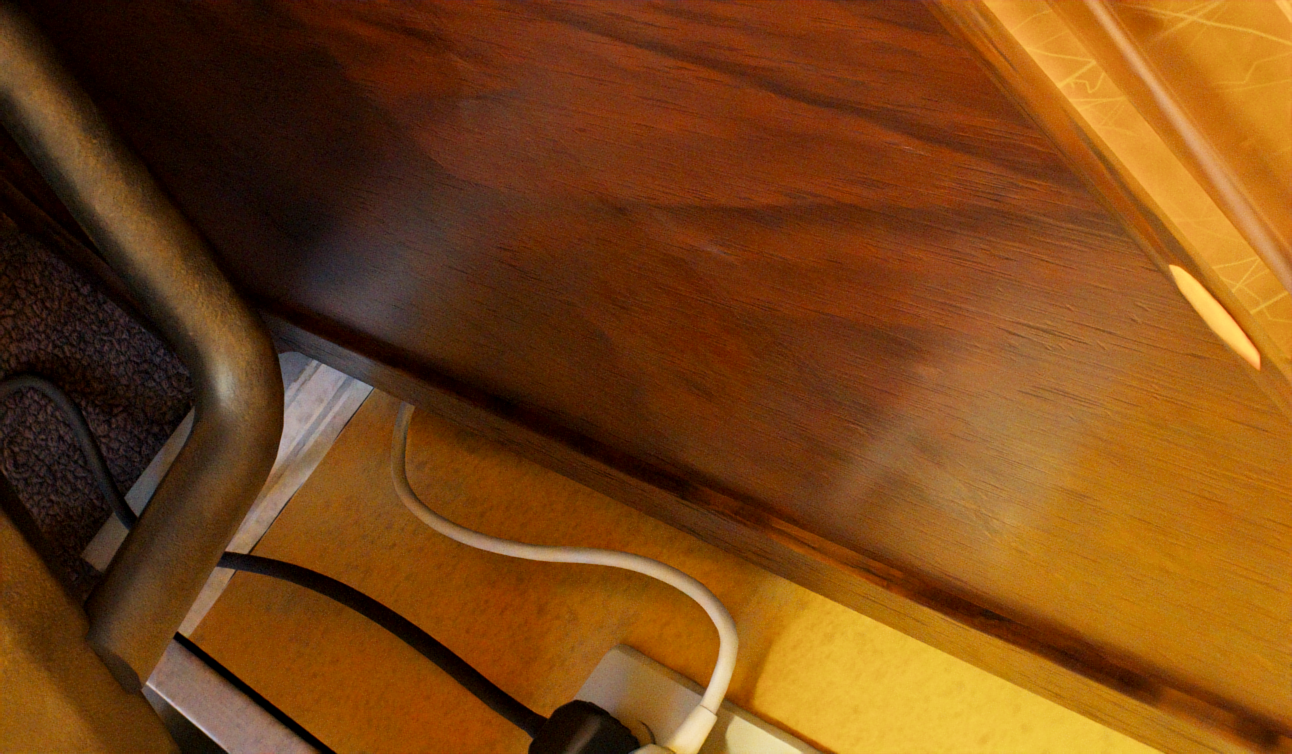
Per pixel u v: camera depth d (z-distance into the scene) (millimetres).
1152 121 208
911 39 304
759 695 705
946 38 296
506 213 531
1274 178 210
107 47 667
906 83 318
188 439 460
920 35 301
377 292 732
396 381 831
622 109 409
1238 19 200
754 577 738
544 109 440
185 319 453
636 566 740
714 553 757
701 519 677
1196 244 216
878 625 690
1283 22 200
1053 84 205
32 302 964
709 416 579
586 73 404
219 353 457
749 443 577
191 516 446
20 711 418
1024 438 425
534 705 770
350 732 826
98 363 982
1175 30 200
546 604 798
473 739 780
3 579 414
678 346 536
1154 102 206
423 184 559
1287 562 389
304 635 881
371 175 588
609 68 394
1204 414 354
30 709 419
